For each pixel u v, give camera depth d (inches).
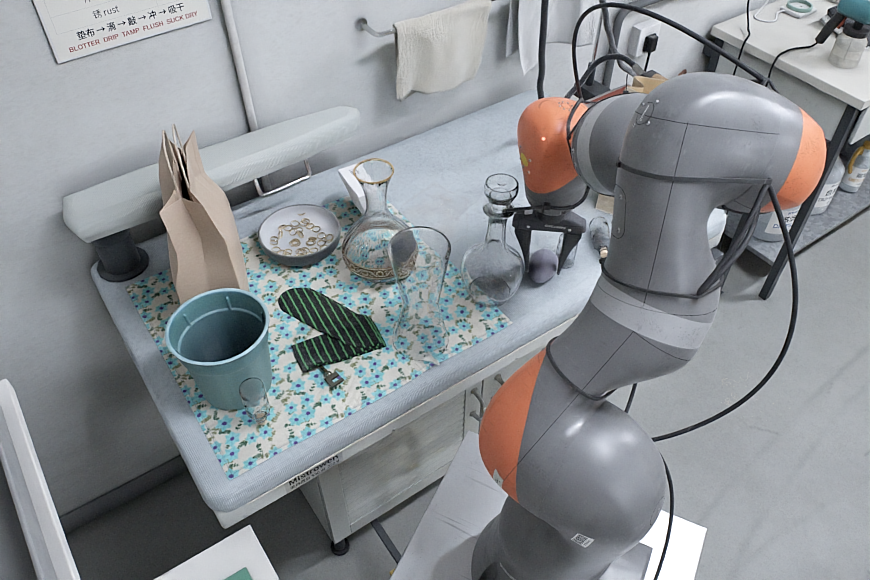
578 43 70.19
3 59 46.66
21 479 24.35
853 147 113.44
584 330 32.16
